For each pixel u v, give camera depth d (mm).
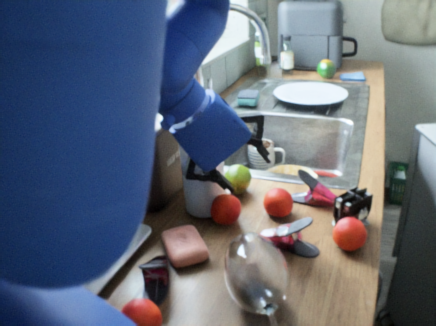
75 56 96
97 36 99
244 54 1720
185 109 568
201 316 546
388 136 2435
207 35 481
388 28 2112
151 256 675
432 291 1140
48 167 99
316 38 1671
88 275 120
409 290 1314
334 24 1624
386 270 1853
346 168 907
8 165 95
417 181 1252
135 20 107
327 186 841
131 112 114
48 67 93
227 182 693
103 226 115
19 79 91
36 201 100
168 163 789
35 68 92
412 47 2151
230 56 1564
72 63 96
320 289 575
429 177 1165
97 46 99
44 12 90
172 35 459
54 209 102
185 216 781
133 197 124
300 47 1712
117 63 105
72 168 103
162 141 747
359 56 2300
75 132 101
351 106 1313
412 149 1336
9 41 88
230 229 732
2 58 89
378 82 1555
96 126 105
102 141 107
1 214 98
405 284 1351
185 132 604
